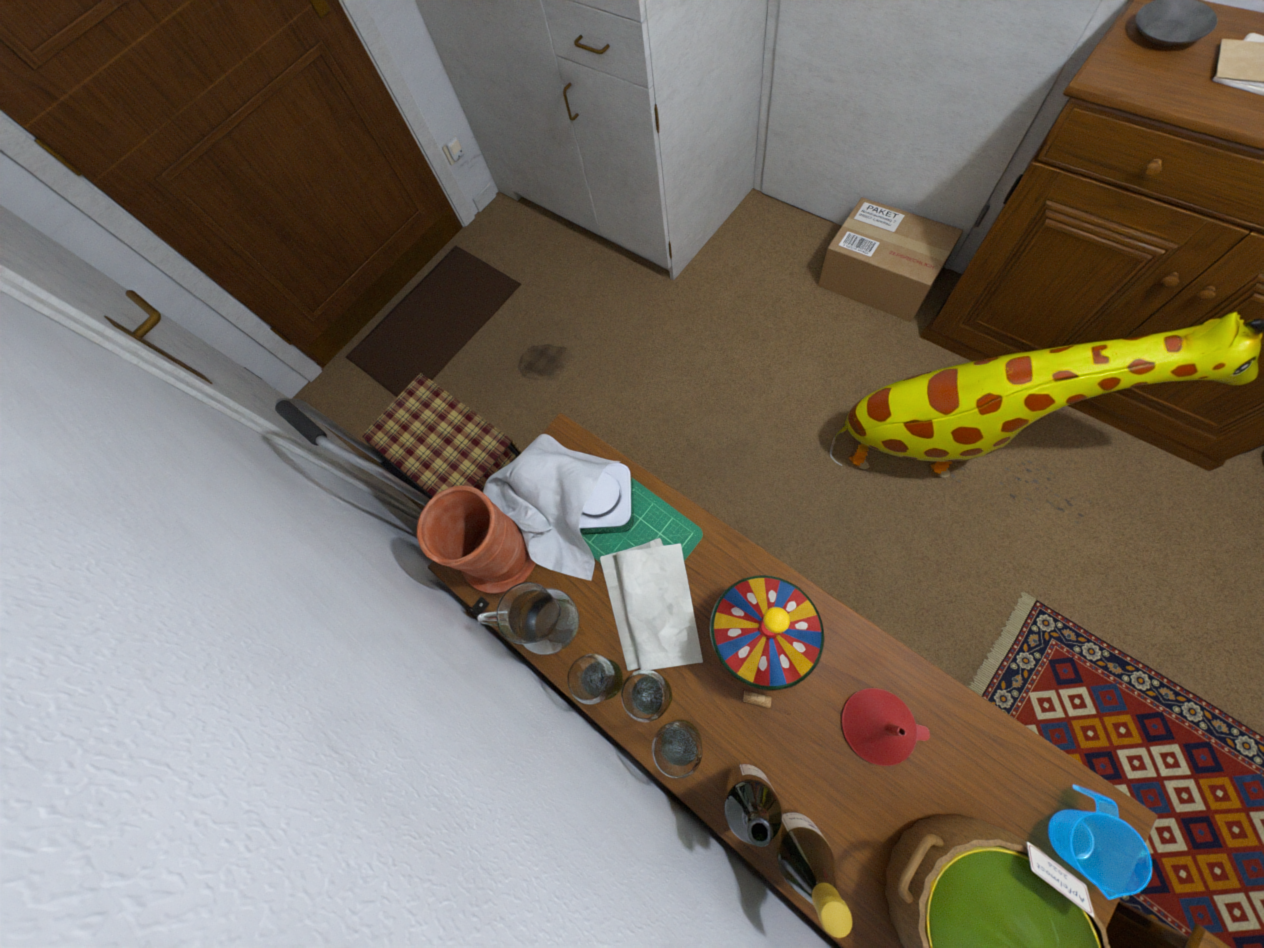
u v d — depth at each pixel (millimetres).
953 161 1683
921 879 701
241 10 1496
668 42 1429
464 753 520
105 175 1460
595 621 1029
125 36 1354
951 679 901
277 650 443
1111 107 1087
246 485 791
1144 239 1236
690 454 1899
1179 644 1469
